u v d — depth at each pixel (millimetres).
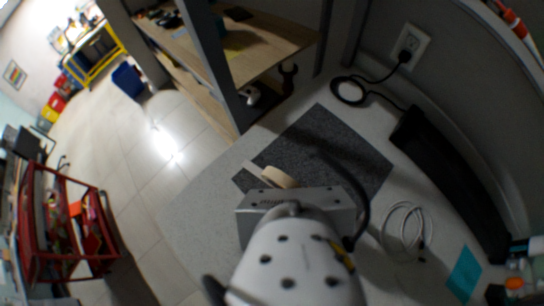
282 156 361
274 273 65
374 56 413
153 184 1193
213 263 284
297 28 461
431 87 324
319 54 491
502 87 135
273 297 53
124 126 1467
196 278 271
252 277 65
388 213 294
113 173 1256
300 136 376
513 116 131
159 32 567
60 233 499
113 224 1061
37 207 360
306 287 57
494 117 188
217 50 253
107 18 715
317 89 428
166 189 1173
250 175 349
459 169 253
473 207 212
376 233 285
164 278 902
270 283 60
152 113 1487
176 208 330
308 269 66
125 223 1068
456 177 247
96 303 703
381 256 265
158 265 941
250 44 435
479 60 162
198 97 841
